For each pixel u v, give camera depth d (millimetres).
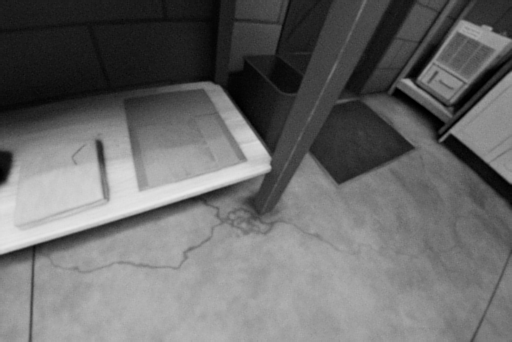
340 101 1379
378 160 1023
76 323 422
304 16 909
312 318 527
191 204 696
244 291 549
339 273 622
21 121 504
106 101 618
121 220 615
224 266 584
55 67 550
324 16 934
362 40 280
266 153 586
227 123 643
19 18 425
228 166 528
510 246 798
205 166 507
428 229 791
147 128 559
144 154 499
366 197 851
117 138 527
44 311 420
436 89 1371
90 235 565
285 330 499
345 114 1265
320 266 629
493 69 1218
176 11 601
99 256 534
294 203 771
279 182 552
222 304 518
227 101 723
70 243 538
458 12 1261
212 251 607
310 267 622
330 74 309
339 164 949
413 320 548
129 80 697
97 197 383
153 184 449
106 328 431
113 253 548
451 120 1284
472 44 1109
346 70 317
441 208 885
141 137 533
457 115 1243
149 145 520
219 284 550
